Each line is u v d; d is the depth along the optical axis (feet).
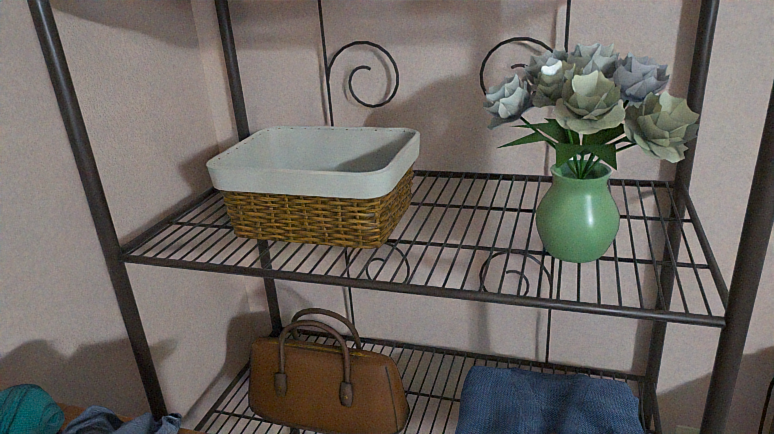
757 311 3.259
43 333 2.666
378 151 2.969
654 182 3.034
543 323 3.707
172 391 3.597
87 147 2.454
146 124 3.220
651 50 2.875
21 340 2.559
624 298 3.468
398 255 3.823
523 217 3.447
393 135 2.917
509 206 3.444
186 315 3.681
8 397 1.860
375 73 3.352
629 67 2.020
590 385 3.175
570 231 2.221
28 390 1.900
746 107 2.854
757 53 2.746
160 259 2.596
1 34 2.376
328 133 3.022
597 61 2.069
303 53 3.434
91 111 2.846
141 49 3.144
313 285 4.145
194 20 3.559
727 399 2.014
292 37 3.413
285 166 3.158
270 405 3.332
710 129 2.943
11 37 2.419
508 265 3.609
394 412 3.155
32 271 2.589
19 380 2.563
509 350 3.871
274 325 4.246
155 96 3.274
